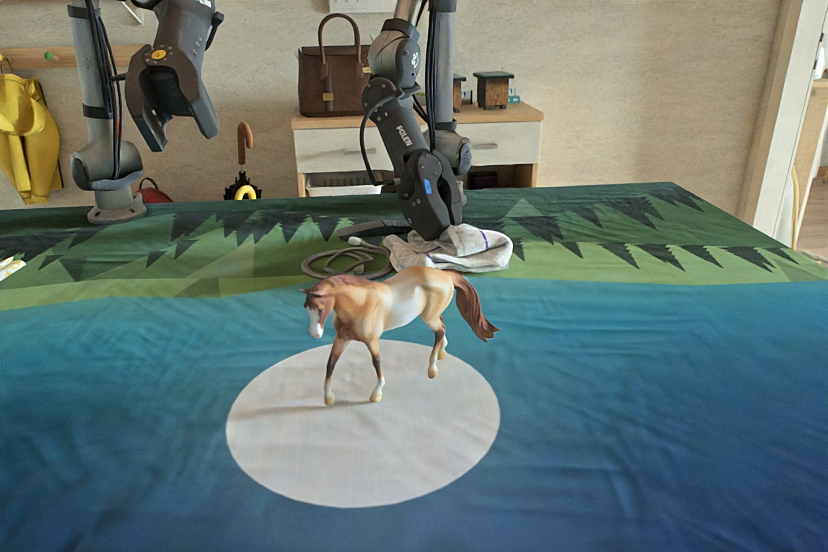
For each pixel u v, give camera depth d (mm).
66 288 907
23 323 810
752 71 2468
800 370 681
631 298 849
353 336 600
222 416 621
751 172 2604
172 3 850
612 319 795
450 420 610
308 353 730
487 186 2415
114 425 611
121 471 551
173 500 518
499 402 636
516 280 909
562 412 619
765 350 720
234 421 614
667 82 2449
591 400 637
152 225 1158
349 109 2128
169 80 774
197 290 894
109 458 567
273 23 2213
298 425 606
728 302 834
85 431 603
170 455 569
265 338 764
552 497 514
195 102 739
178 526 492
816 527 481
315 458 562
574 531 481
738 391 647
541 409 624
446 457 561
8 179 2333
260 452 571
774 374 675
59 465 559
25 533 488
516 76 2378
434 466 550
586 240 1053
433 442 580
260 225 1149
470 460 557
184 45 813
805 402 628
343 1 2199
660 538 474
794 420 602
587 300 846
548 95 2420
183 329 788
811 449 563
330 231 1113
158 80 772
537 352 724
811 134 2881
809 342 735
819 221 3627
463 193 1270
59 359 726
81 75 1077
